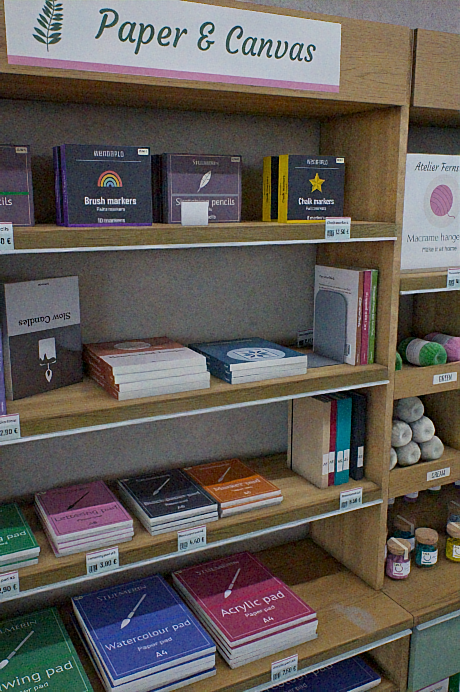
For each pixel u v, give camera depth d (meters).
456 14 1.786
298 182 1.400
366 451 1.608
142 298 1.518
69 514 1.336
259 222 1.450
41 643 1.349
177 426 1.621
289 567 1.729
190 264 1.557
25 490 1.475
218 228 1.250
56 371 1.325
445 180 1.563
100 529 1.288
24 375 1.266
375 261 1.511
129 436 1.567
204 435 1.661
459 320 1.749
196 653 1.309
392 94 1.361
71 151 1.188
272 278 1.667
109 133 1.414
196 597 1.496
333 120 1.597
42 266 1.401
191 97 1.283
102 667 1.285
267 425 1.743
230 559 1.653
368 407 1.585
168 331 1.563
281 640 1.401
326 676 1.584
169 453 1.625
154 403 1.257
